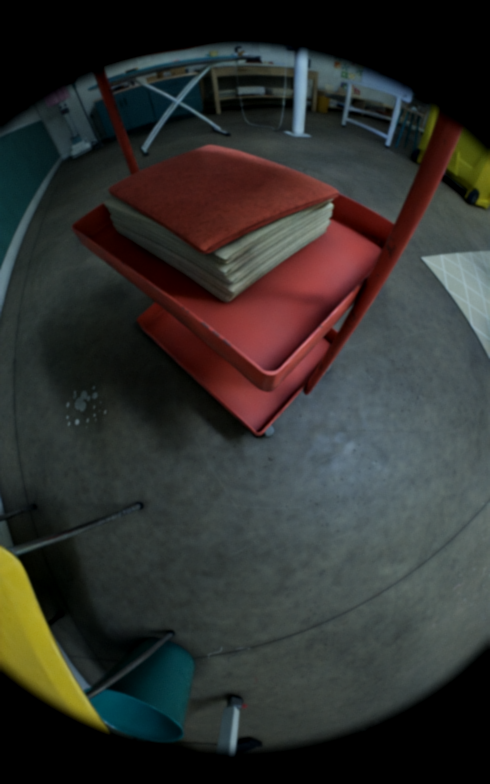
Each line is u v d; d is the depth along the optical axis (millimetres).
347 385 677
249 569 557
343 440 635
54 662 136
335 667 416
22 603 159
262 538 580
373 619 464
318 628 480
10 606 149
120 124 197
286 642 473
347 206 279
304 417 661
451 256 817
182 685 321
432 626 405
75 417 710
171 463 652
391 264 174
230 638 490
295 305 265
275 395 578
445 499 548
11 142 695
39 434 704
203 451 655
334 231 301
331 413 658
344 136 1411
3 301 947
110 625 506
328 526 574
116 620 514
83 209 1128
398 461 603
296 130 1307
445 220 928
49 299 885
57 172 1716
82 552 586
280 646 470
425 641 386
